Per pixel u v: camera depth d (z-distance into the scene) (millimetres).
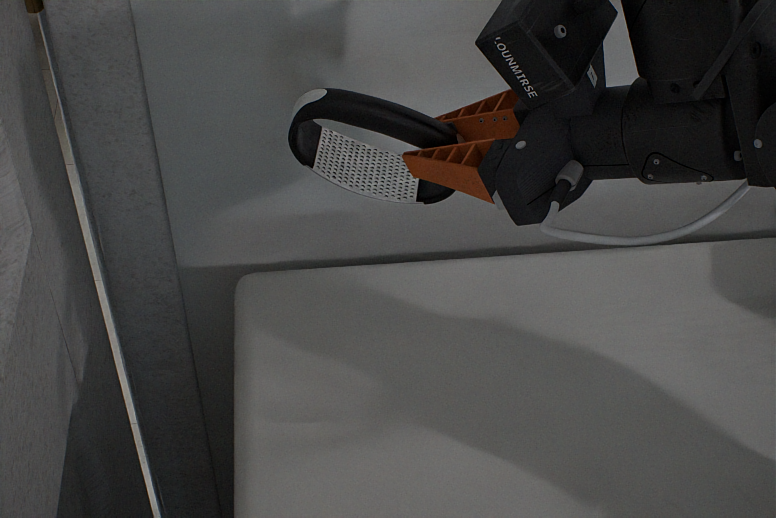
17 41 701
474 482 668
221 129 812
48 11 724
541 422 698
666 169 590
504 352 736
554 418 700
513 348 739
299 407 706
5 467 628
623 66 806
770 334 747
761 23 532
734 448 684
